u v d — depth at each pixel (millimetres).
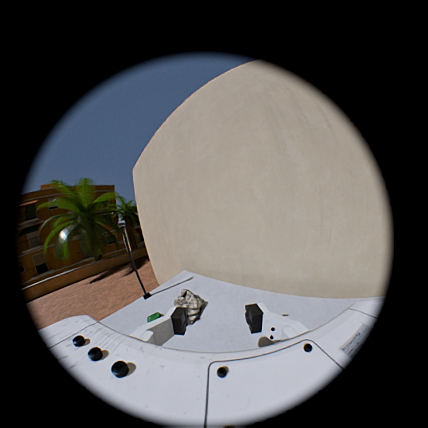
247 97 297
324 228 344
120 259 3900
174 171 875
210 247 858
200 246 929
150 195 1282
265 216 533
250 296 529
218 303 527
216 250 826
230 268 787
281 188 436
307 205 377
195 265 1055
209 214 772
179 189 898
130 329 361
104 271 3216
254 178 506
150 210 1384
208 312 473
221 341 307
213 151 593
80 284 2062
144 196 1416
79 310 1036
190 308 469
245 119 388
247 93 279
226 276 835
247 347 259
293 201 417
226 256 781
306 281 450
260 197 520
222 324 388
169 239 1240
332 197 279
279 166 403
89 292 1706
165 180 994
